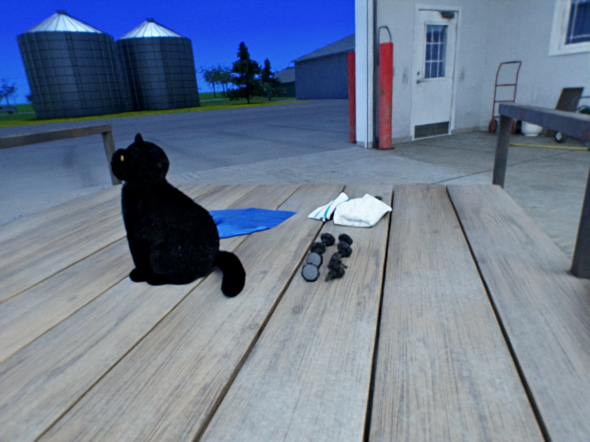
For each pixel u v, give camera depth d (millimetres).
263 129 11072
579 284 736
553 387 497
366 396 507
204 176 4908
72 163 6879
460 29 6692
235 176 4778
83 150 8828
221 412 496
